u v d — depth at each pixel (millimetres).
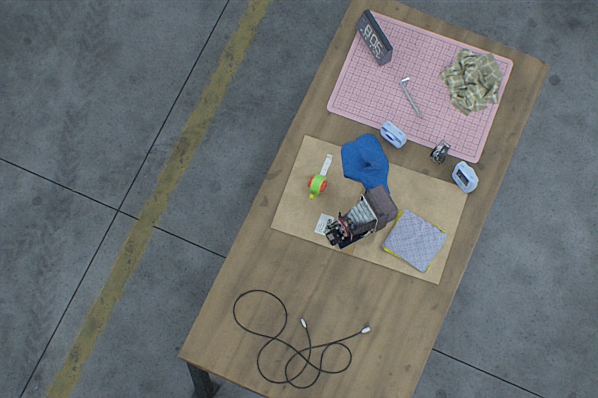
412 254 4532
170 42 5672
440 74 4774
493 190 4636
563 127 5569
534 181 5483
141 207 5413
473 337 5252
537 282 5334
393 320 4469
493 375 5207
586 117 5587
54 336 5222
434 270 4528
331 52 4808
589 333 5266
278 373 4400
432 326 4464
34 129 5523
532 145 5538
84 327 5236
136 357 5200
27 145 5497
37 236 5363
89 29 5686
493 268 5351
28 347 5205
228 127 5541
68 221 5387
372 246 4553
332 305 4483
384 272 4526
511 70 4796
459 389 5179
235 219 5403
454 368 5208
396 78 4774
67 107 5559
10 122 5531
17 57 5634
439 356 5223
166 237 5371
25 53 5641
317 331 4451
